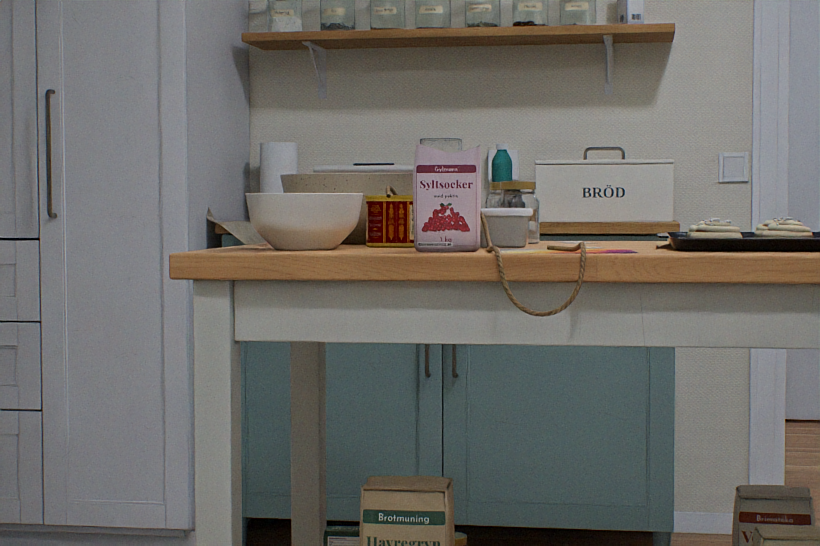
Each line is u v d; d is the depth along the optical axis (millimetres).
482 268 1926
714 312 1922
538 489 3642
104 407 3644
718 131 3951
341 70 4116
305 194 2046
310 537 2603
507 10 4030
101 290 3629
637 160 3645
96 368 3642
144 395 3625
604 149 3689
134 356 3624
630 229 3546
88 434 3654
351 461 3719
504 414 3646
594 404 3608
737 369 3976
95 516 3656
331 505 3727
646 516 3595
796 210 5984
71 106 3617
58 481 3668
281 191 3994
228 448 2025
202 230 3711
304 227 2059
